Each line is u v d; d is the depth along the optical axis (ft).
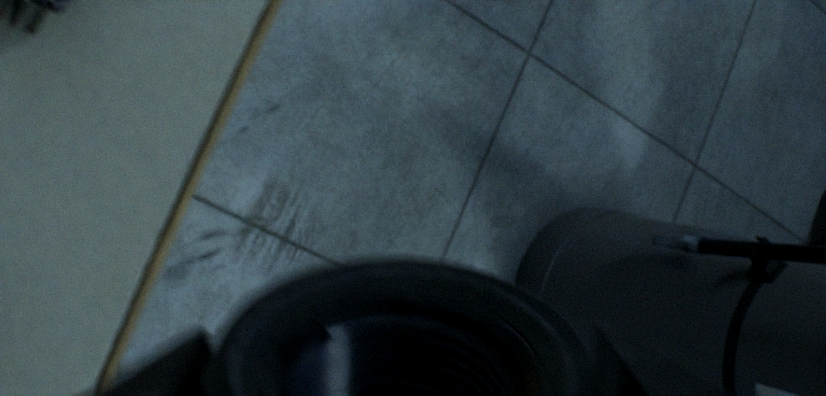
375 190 3.902
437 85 3.988
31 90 0.842
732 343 3.332
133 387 0.388
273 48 3.649
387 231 3.943
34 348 0.863
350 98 3.814
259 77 3.634
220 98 0.926
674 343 3.548
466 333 0.448
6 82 0.831
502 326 0.442
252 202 3.667
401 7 3.879
